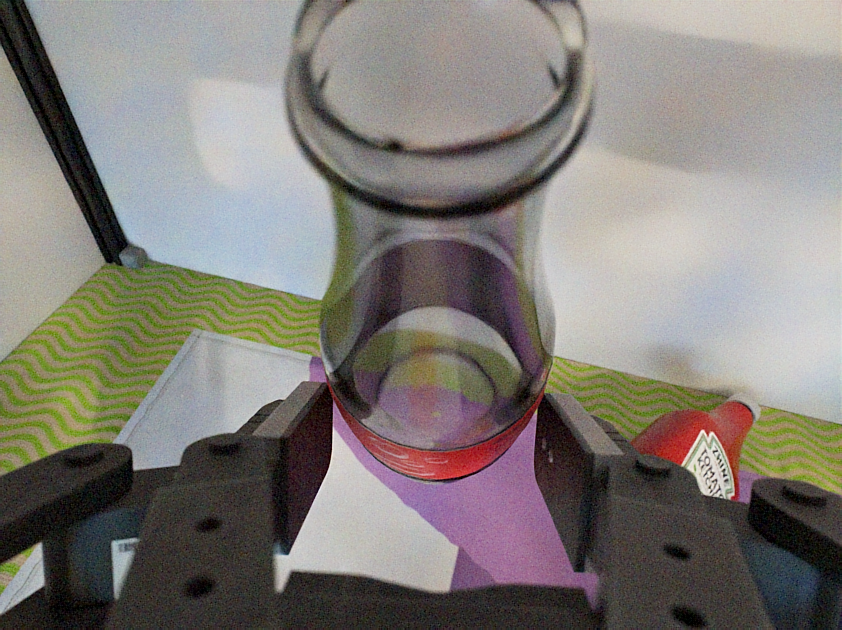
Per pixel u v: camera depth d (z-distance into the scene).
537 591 0.051
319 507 0.383
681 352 0.467
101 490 0.068
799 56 0.287
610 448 0.086
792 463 0.450
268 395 0.447
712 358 0.464
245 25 0.347
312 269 0.503
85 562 0.068
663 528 0.051
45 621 0.067
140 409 0.425
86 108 0.428
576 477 0.088
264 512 0.051
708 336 0.446
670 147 0.339
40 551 0.345
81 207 0.488
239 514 0.051
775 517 0.066
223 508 0.052
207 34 0.358
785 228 0.360
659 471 0.073
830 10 0.270
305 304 0.528
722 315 0.427
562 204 0.388
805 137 0.316
